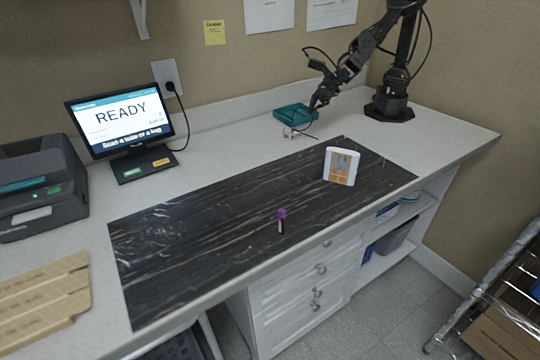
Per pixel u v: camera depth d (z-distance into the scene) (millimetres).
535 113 949
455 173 1210
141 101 827
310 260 836
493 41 973
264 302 822
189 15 872
